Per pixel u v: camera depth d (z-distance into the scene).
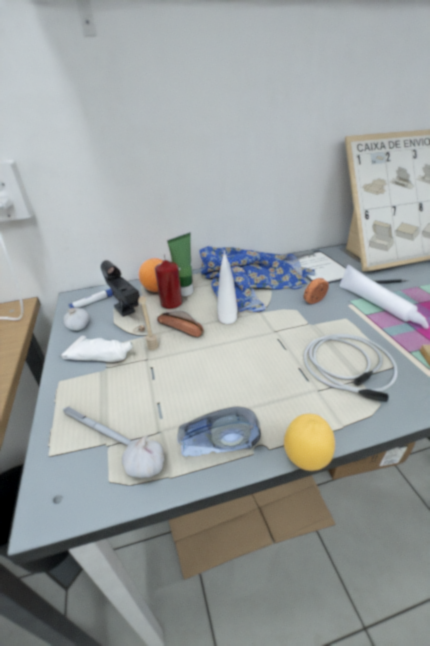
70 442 0.458
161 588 0.966
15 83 0.578
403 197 0.815
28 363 0.826
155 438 0.457
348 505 1.131
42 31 0.549
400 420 0.463
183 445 0.446
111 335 0.660
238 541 1.037
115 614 0.920
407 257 0.831
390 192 0.806
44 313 0.840
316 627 0.875
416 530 1.053
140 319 0.695
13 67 0.565
